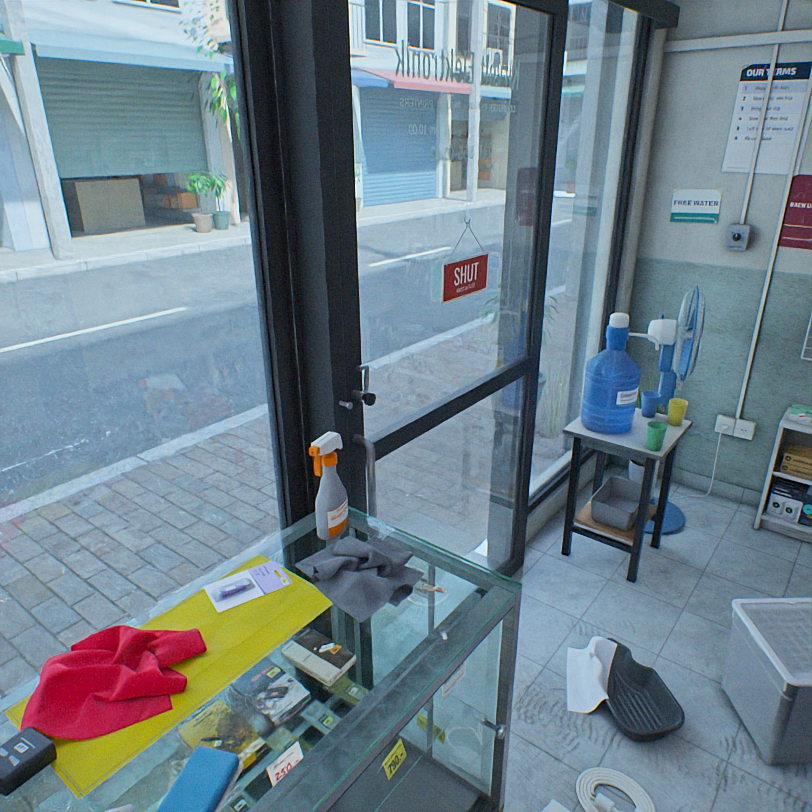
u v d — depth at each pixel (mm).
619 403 2461
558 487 3114
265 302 1401
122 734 880
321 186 1284
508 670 1238
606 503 2820
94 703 913
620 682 2134
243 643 1037
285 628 1069
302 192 1319
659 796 1779
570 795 1783
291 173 1322
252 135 1265
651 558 2782
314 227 1330
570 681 2154
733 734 1963
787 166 2645
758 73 2609
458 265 1764
